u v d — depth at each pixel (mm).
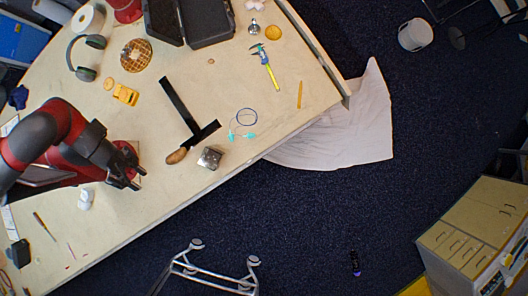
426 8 1678
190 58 890
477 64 1727
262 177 1771
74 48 868
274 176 1772
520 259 957
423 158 1786
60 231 939
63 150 533
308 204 1795
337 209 1803
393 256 1854
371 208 1809
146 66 884
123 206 932
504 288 924
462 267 1232
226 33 815
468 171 1809
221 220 1793
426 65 1723
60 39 859
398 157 1781
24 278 968
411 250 1855
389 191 1801
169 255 1812
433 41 1706
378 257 1850
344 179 1785
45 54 861
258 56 895
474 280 952
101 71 883
